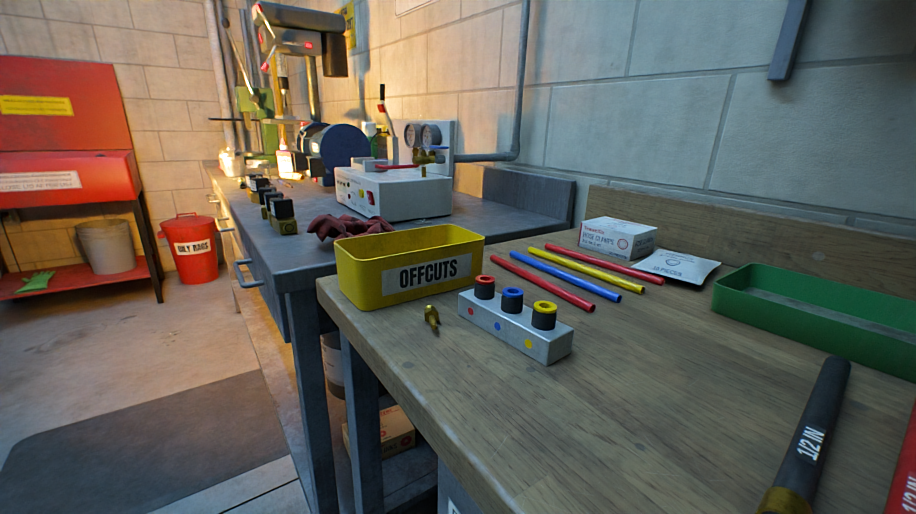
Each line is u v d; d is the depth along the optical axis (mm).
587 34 857
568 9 885
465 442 293
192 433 1439
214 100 2782
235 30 2729
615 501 250
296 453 1112
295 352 699
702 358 407
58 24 2263
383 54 1655
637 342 434
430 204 935
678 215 736
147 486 1231
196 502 1198
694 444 297
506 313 428
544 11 940
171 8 2511
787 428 315
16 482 1233
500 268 643
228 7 2669
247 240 826
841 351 412
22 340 2017
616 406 335
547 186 991
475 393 346
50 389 1668
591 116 885
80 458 1323
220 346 2008
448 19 1250
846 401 348
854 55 533
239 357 1921
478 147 1239
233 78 2681
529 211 1062
